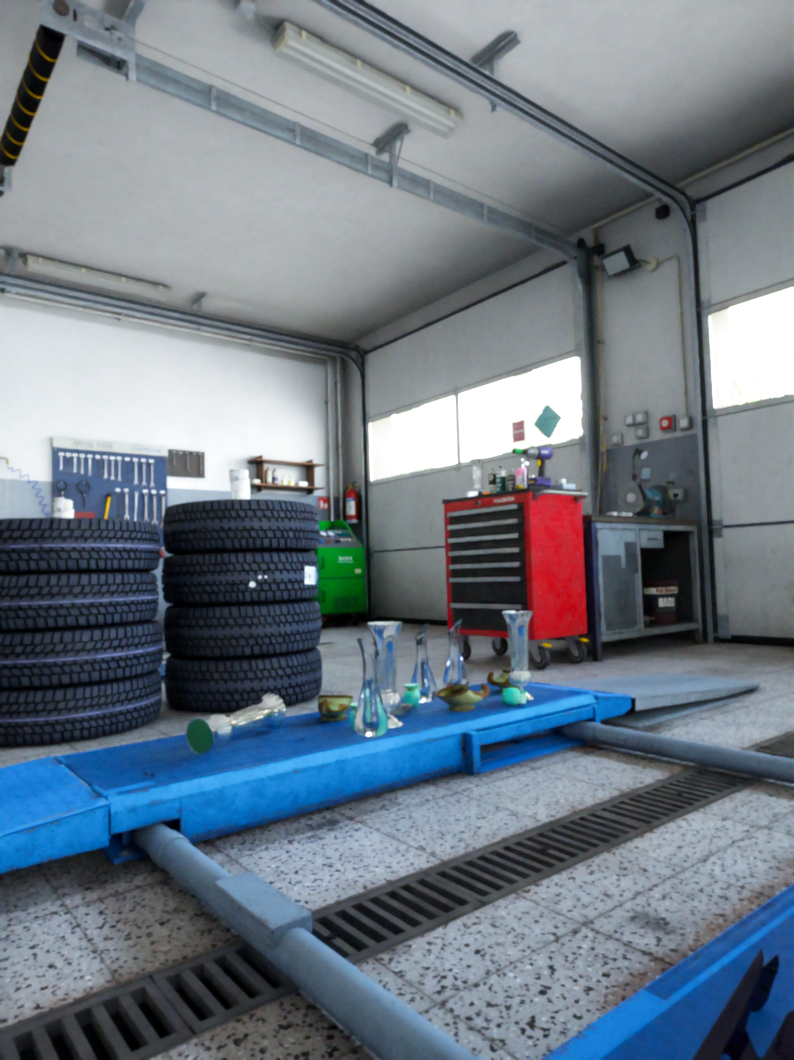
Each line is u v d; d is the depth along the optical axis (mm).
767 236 4585
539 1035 818
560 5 3495
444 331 7072
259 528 2872
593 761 1966
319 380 8380
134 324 7038
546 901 1147
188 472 7276
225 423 7591
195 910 1152
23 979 965
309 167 4819
